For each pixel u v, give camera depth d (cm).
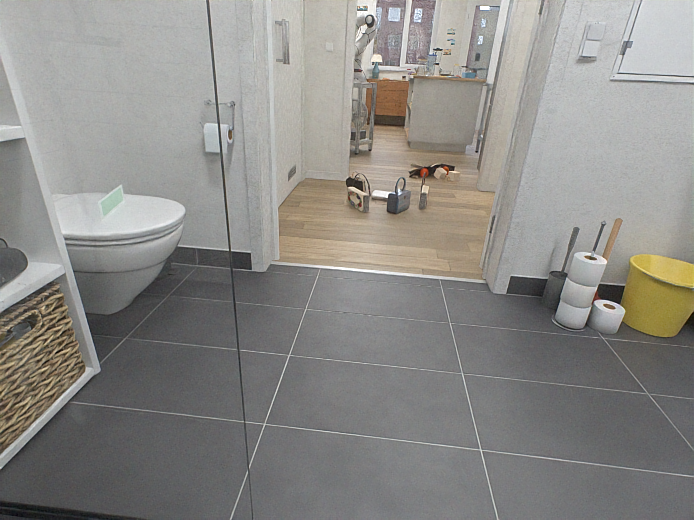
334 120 343.0
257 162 171.2
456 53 722.5
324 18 311.0
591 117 152.0
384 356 141.3
